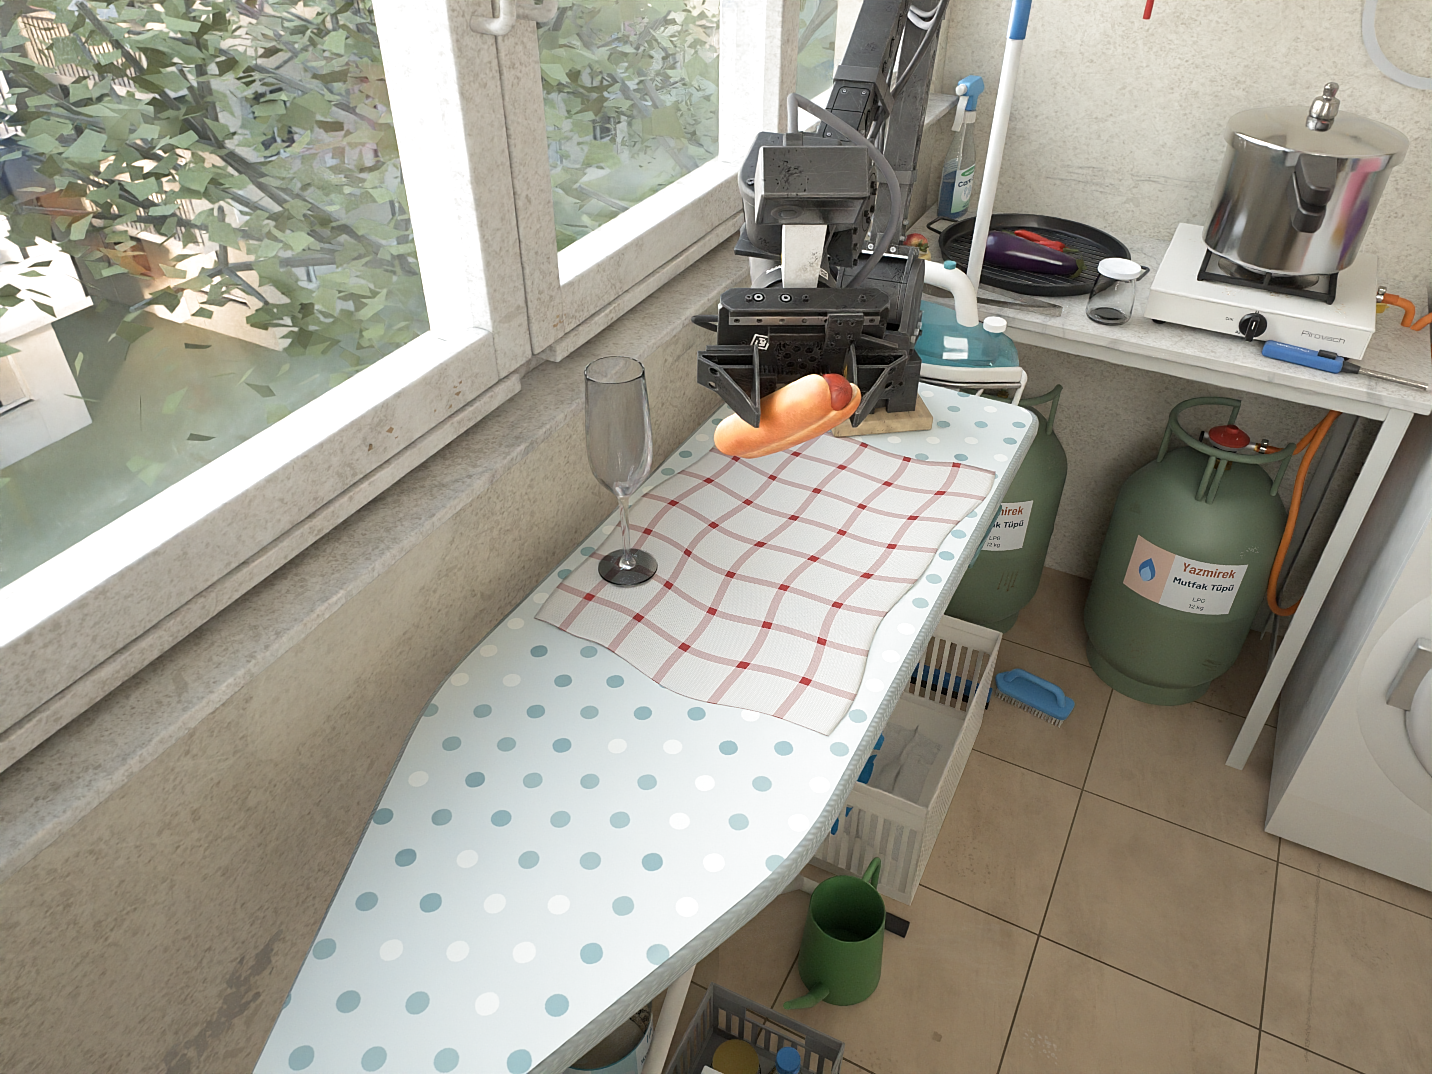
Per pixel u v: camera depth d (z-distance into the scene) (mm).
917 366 1179
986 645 1890
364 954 689
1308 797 1718
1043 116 1881
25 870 660
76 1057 741
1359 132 1442
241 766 806
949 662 2154
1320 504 1993
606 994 667
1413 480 1545
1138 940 1654
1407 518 1508
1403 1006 1568
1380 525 1666
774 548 1037
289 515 772
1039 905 1703
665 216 1155
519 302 951
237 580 740
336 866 953
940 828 1821
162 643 697
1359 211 1472
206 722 760
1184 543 1813
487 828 769
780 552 1032
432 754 825
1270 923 1678
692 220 1205
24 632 613
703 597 977
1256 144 1464
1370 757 1623
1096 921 1680
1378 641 1513
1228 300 1545
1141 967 1617
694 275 1241
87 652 652
